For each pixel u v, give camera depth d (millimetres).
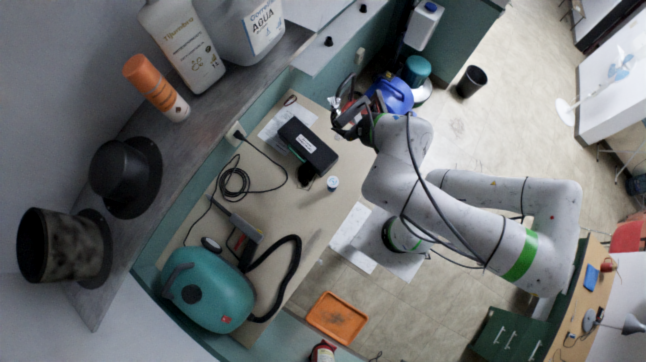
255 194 995
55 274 261
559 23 2651
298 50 516
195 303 680
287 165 1027
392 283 1683
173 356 531
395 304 1639
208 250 848
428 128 510
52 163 329
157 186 426
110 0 274
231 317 682
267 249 918
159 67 475
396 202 501
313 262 922
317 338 1411
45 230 252
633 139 1524
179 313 755
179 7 294
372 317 1616
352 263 1728
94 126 397
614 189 1832
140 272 790
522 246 370
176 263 717
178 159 445
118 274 381
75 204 419
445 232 464
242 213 974
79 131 365
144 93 350
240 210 977
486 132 2010
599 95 1688
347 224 1793
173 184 431
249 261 893
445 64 1875
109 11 287
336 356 1283
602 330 752
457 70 1840
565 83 2242
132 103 464
